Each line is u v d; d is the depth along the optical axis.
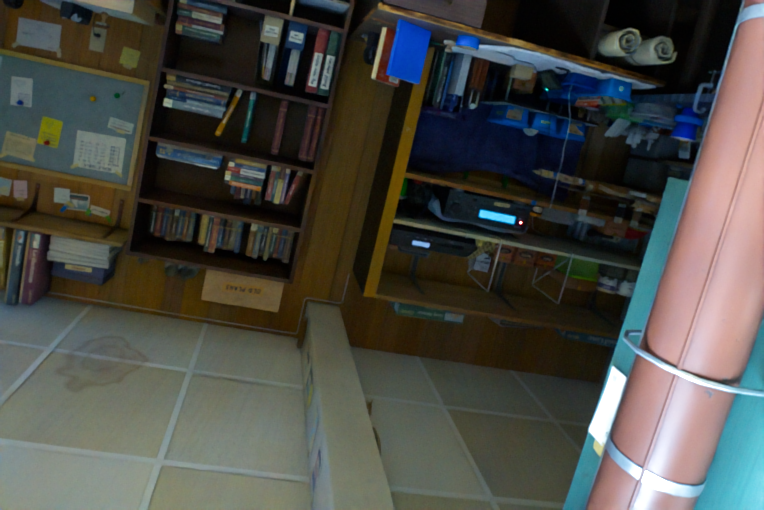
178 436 1.877
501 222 2.539
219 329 2.791
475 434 2.322
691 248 0.479
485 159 2.723
